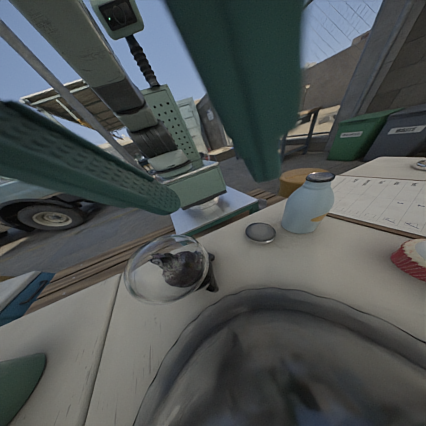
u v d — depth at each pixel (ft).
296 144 7.888
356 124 4.361
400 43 3.556
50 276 3.254
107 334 0.569
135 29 0.825
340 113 5.421
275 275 0.581
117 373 0.453
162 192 0.247
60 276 2.226
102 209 9.292
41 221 6.762
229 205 1.745
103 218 7.604
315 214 0.542
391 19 3.457
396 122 3.683
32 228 6.998
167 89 1.211
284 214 0.699
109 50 0.589
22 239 8.509
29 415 0.426
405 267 0.460
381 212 0.685
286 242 0.707
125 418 0.370
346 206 0.785
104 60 0.601
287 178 3.259
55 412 0.416
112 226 6.266
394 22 3.450
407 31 3.390
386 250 0.544
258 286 0.562
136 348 0.497
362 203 0.771
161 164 1.267
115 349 0.513
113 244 4.843
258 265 0.641
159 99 1.243
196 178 1.402
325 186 0.459
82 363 0.504
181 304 0.587
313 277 0.534
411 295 0.417
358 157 5.189
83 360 0.511
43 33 0.493
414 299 0.408
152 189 0.223
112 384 0.434
